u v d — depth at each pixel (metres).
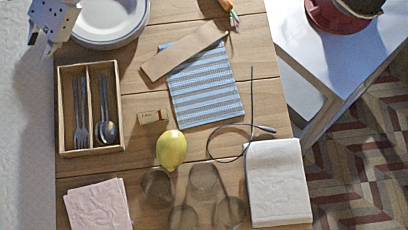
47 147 1.080
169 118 1.110
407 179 1.825
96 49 1.177
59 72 1.114
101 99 1.111
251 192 1.023
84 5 1.186
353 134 1.892
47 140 1.086
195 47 1.169
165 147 1.006
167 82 1.144
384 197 1.798
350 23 1.262
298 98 1.675
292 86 1.693
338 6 0.940
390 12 1.288
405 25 1.273
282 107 1.121
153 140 1.090
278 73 1.154
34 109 1.115
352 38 1.258
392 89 1.965
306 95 1.680
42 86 1.137
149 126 1.102
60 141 1.047
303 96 1.678
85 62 1.163
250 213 1.029
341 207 1.784
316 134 1.464
